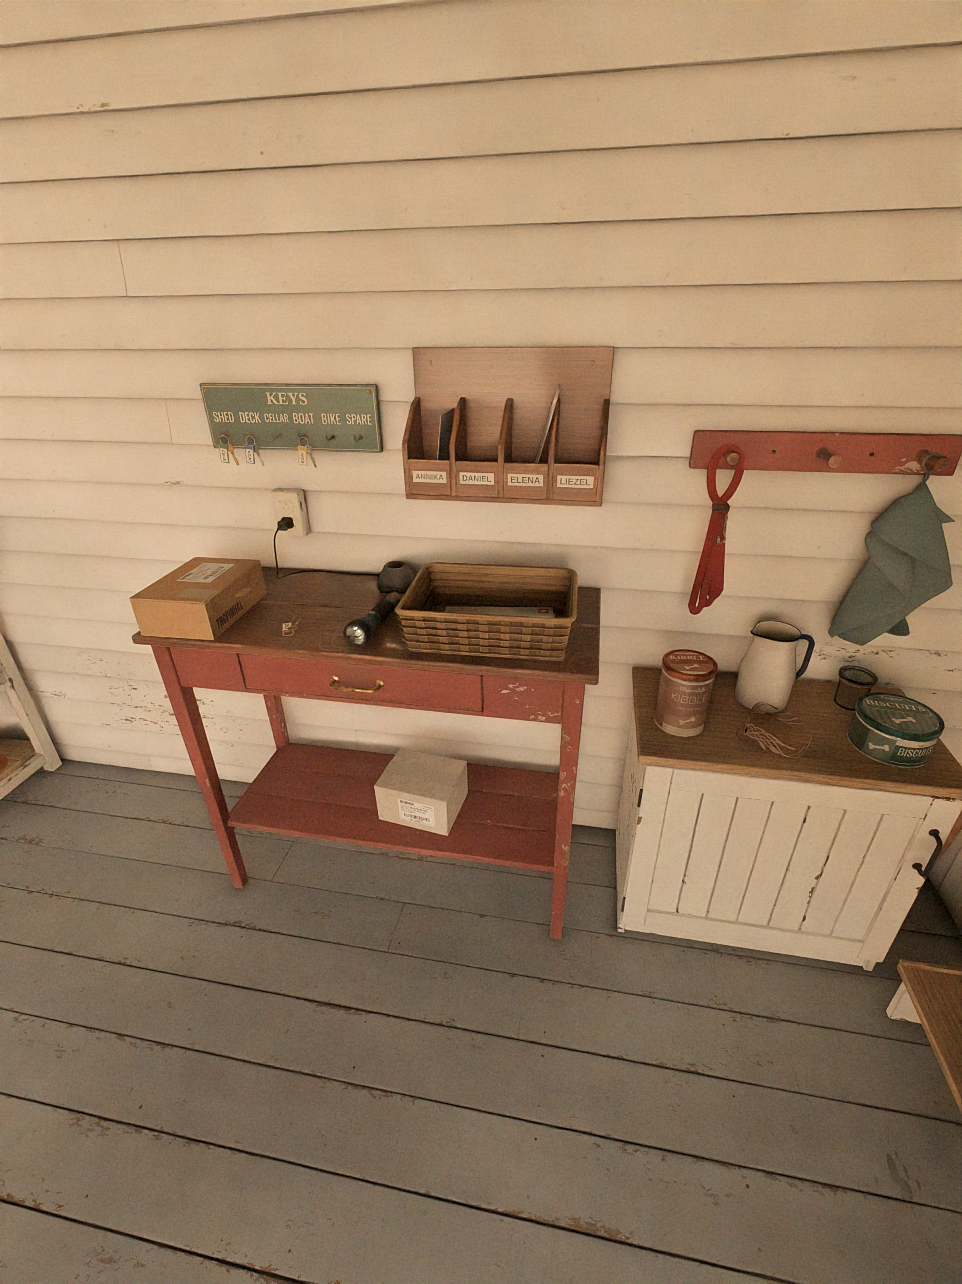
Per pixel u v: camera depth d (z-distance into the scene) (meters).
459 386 1.285
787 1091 1.230
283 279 1.262
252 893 1.662
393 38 1.046
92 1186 1.104
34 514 1.672
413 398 1.329
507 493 1.255
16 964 1.486
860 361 1.153
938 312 1.092
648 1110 1.200
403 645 1.209
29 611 1.855
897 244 1.056
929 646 1.388
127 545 1.670
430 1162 1.130
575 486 1.221
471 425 1.321
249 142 1.157
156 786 2.050
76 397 1.491
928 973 1.280
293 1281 0.995
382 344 1.286
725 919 1.433
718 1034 1.324
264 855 1.780
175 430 1.475
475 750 1.808
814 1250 1.018
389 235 1.196
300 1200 1.083
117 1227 1.053
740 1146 1.146
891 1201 1.073
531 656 1.139
